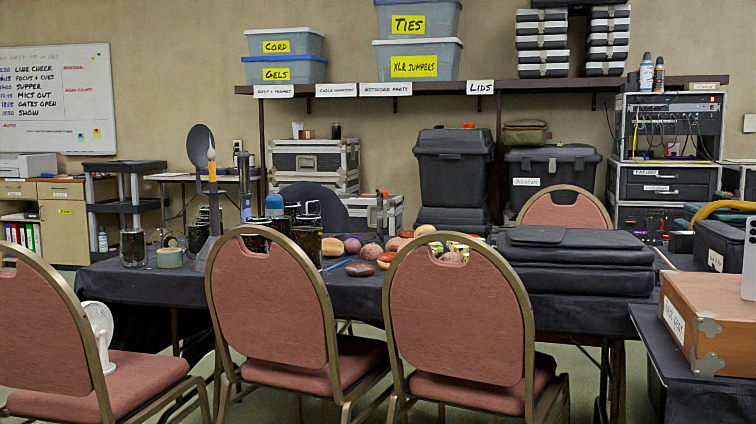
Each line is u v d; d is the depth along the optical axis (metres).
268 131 4.925
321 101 4.786
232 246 1.704
